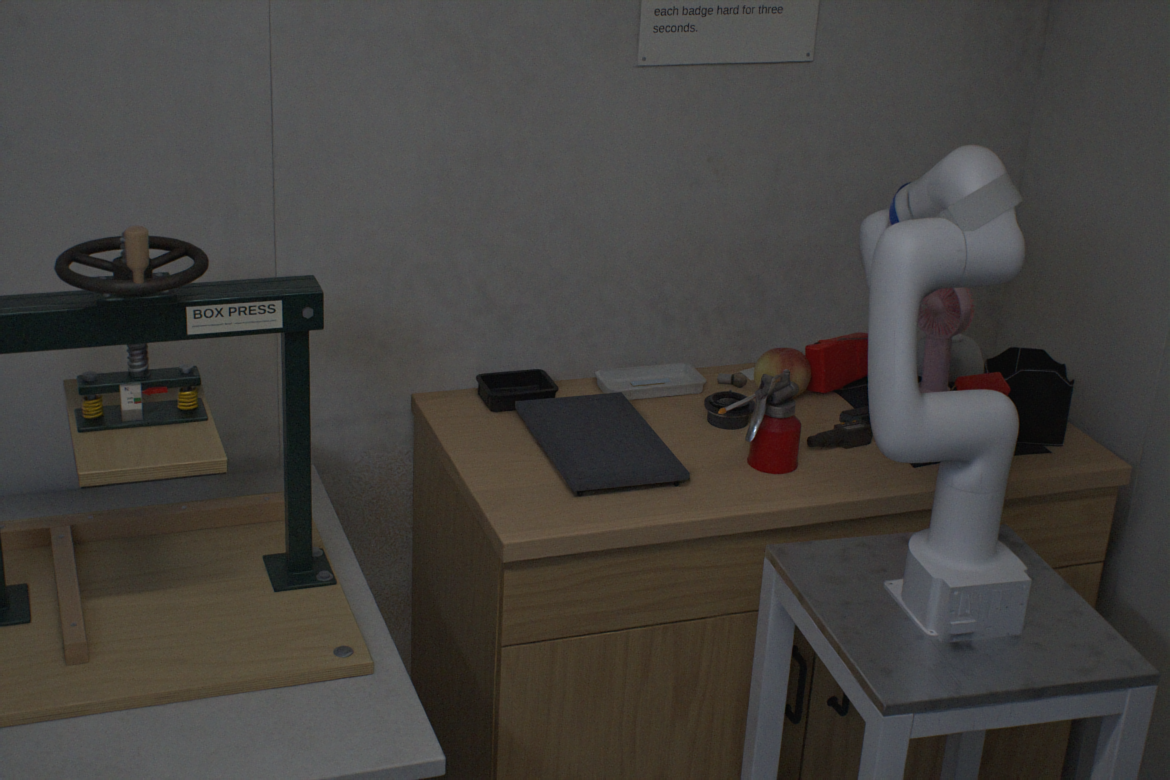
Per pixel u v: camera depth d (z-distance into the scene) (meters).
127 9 2.141
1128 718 1.940
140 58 2.170
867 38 2.505
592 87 2.391
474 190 2.394
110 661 1.943
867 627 1.986
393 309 2.426
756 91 2.479
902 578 2.099
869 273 2.127
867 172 2.597
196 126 2.228
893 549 2.167
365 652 1.987
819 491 2.254
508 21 2.312
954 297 2.434
